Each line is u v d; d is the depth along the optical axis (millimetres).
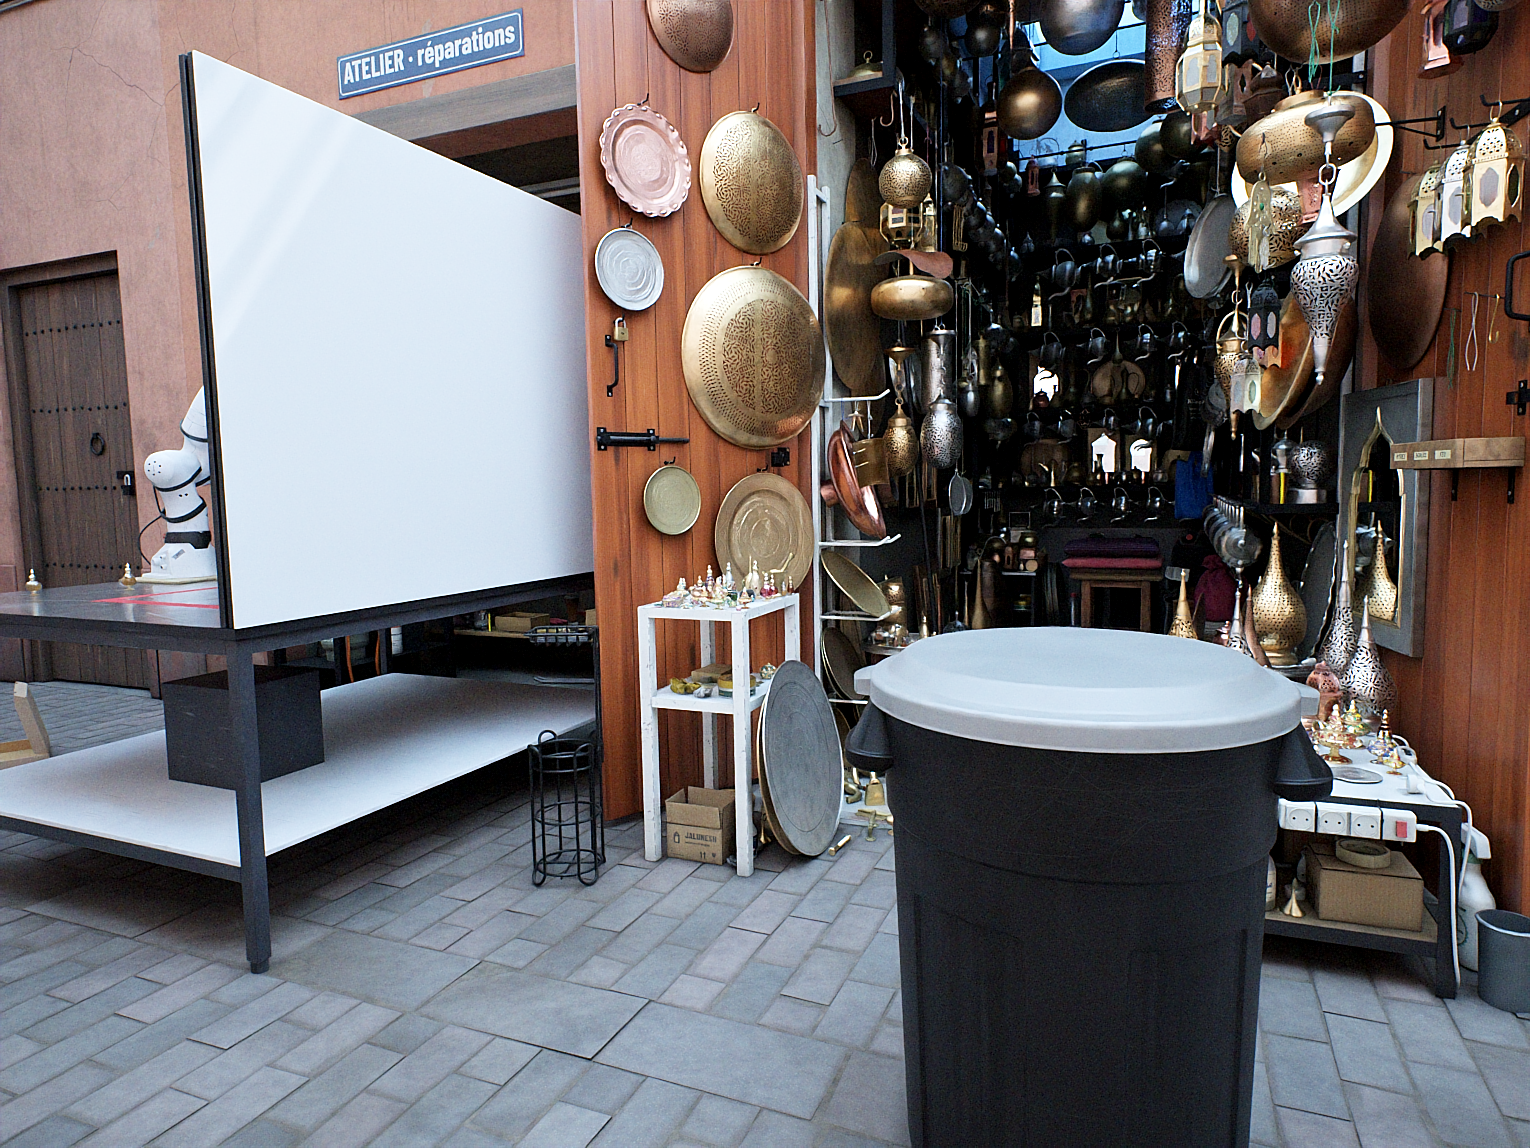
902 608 3294
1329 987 1769
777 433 2906
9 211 4606
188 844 1986
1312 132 2063
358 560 2081
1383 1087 1486
